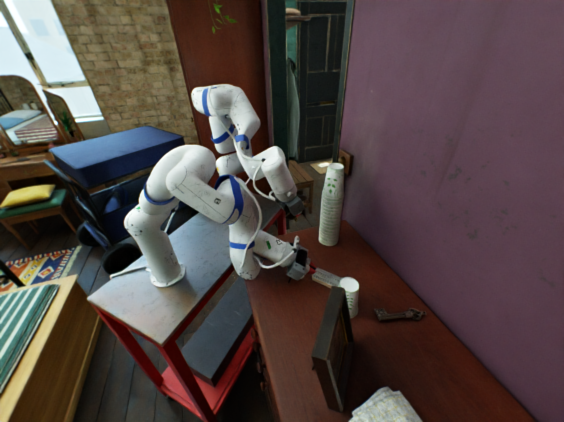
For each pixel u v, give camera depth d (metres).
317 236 1.037
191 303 0.832
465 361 0.621
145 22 2.553
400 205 0.784
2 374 1.111
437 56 0.571
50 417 1.217
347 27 0.844
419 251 0.748
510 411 0.537
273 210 1.279
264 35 1.718
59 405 1.285
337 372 0.573
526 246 0.481
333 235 0.958
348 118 0.958
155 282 0.900
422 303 0.759
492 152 0.502
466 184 0.567
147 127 2.454
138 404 1.385
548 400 0.502
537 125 0.428
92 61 2.587
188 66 1.708
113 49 2.588
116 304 0.841
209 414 1.107
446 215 0.633
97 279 2.151
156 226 0.776
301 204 0.795
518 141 0.458
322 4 2.956
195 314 0.843
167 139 2.113
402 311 0.739
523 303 0.507
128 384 1.469
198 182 0.561
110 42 2.553
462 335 0.664
